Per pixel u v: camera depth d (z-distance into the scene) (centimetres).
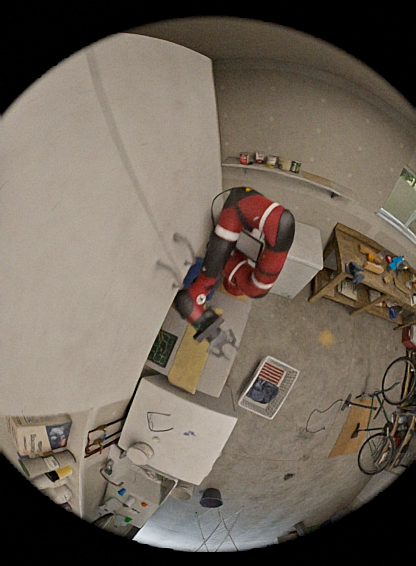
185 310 54.6
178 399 73.7
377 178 59.3
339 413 107.6
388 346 128.9
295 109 52.3
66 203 11.4
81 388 17.8
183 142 26.2
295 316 182.7
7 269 5.9
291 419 121.4
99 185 14.8
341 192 84.2
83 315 18.6
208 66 11.8
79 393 17.1
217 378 83.5
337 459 62.2
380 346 134.5
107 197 17.0
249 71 31.5
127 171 18.0
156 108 14.2
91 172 12.5
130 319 31.1
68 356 15.7
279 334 175.0
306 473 65.4
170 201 32.2
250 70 30.3
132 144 15.7
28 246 8.2
